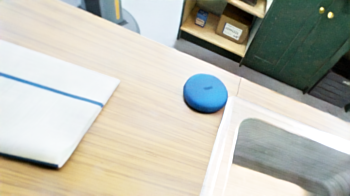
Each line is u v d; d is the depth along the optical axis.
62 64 0.377
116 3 1.227
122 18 1.342
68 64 0.384
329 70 1.916
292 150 0.566
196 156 0.387
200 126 0.424
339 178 0.629
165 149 0.372
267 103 0.532
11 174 0.278
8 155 0.280
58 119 0.328
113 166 0.327
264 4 1.697
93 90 0.373
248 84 0.544
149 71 0.450
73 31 0.433
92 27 0.456
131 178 0.328
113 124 0.362
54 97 0.344
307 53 1.737
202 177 0.370
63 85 0.360
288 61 1.819
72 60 0.397
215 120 0.445
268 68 1.910
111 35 0.464
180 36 1.872
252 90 0.538
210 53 1.924
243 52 1.888
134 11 1.848
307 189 0.638
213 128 0.433
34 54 0.368
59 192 0.286
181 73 0.480
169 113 0.413
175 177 0.353
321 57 1.744
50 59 0.376
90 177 0.308
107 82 0.392
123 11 1.432
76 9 0.466
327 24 1.520
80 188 0.297
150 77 0.442
